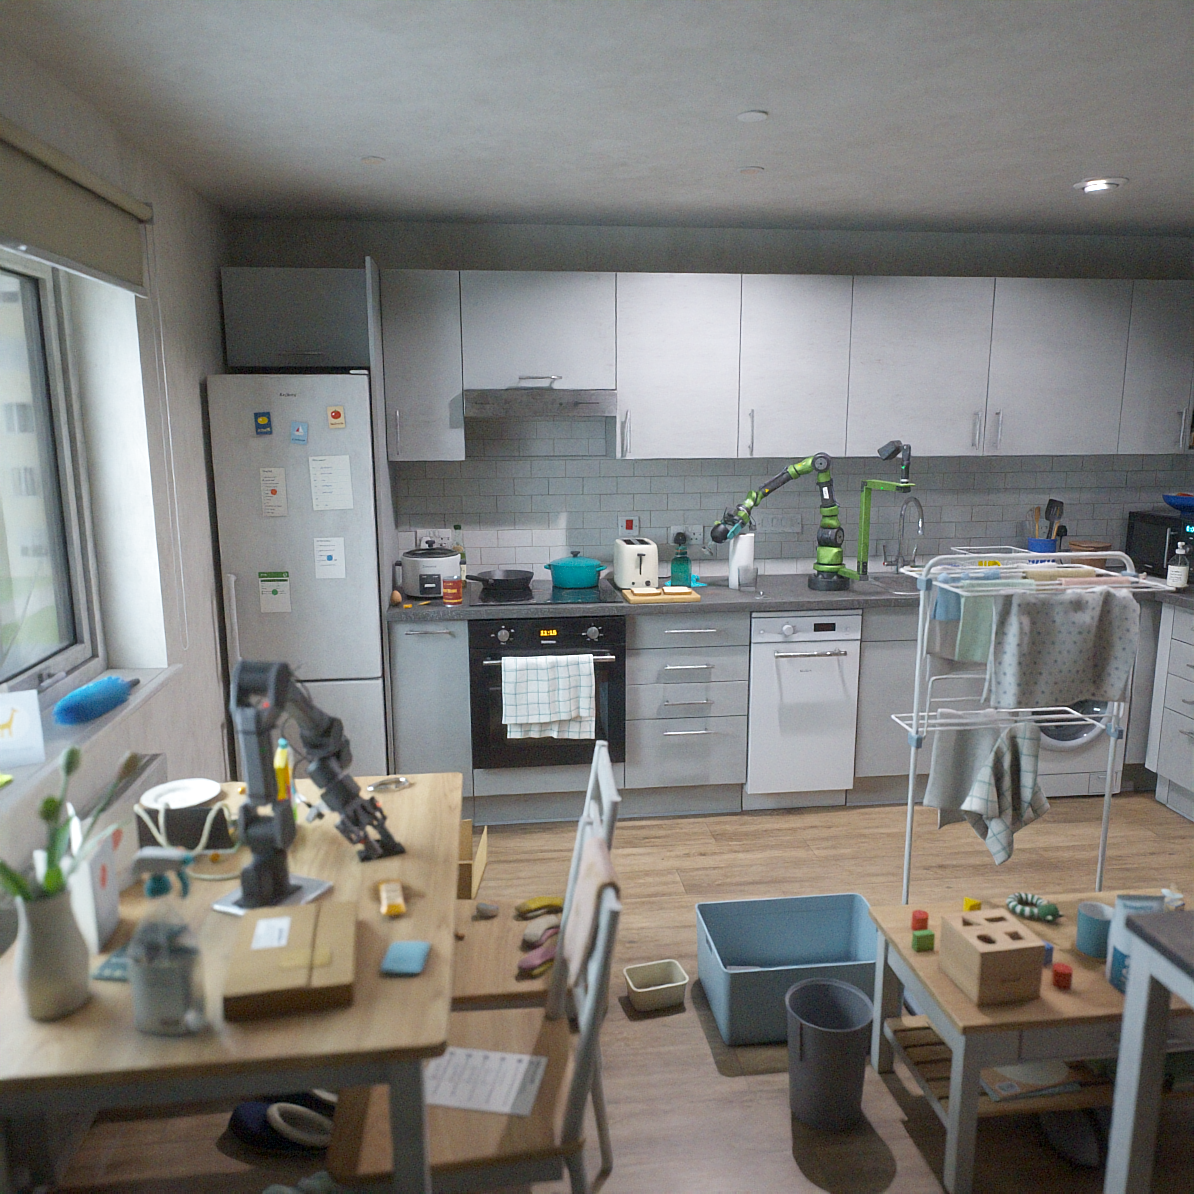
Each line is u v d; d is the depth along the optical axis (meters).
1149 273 4.247
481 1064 1.722
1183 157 2.924
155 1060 1.305
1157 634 3.935
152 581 2.821
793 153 2.861
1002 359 3.898
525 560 4.143
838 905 2.807
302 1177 2.045
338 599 3.441
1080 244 4.186
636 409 3.759
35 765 2.061
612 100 2.375
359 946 1.584
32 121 2.087
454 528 3.930
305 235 3.806
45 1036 1.357
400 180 3.168
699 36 1.977
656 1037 2.501
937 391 3.890
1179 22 1.916
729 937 2.780
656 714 3.740
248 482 3.330
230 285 3.500
